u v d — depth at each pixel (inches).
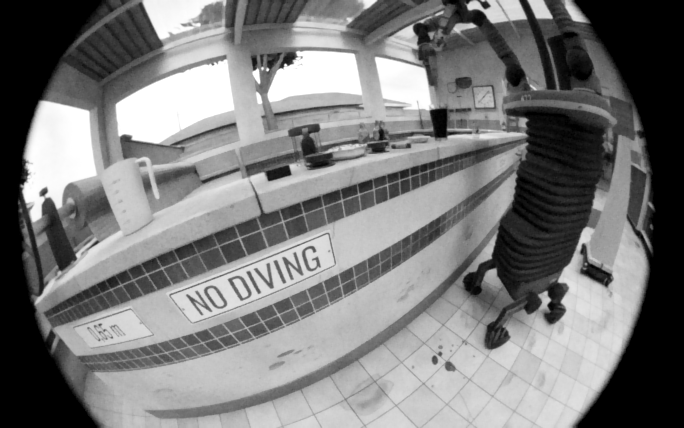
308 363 22.38
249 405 19.45
